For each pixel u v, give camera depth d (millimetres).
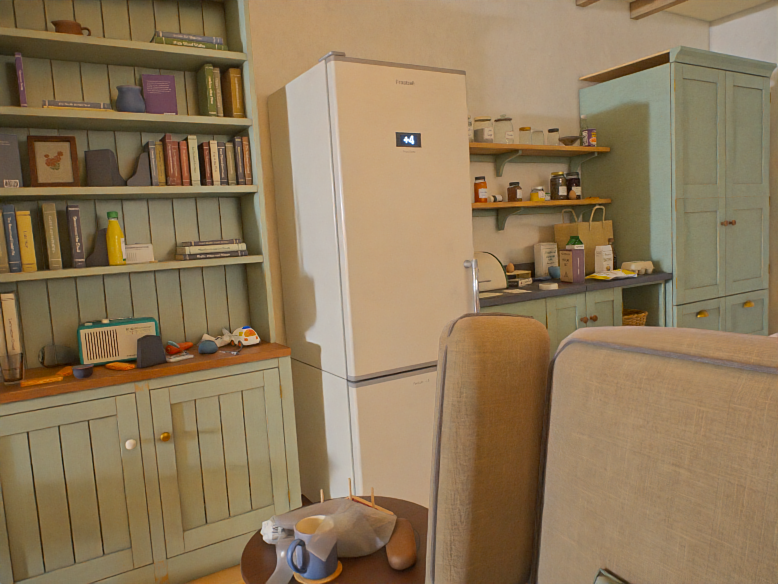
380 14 2902
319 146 2208
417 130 2253
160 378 2058
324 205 2224
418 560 1190
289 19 2662
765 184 3658
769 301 4177
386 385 2246
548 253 3366
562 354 952
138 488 2040
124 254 2150
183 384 2100
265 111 2628
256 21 2584
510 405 938
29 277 1969
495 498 920
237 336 2360
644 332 856
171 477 2096
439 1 3079
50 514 1911
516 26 3364
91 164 2132
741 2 3970
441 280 2353
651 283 3215
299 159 2376
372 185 2165
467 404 882
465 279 2417
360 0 2841
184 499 2132
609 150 3483
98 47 2064
